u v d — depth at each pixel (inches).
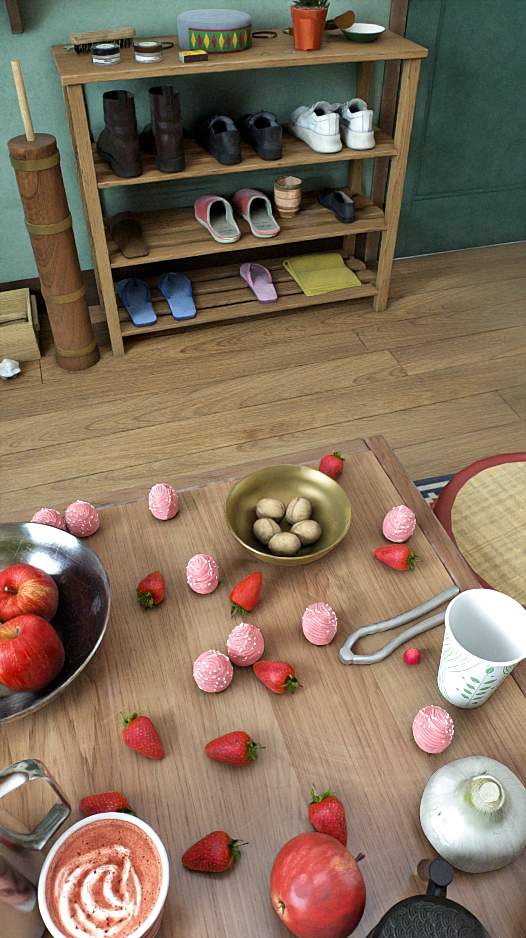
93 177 58.56
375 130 69.74
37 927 19.45
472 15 69.47
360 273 79.50
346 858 19.75
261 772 24.02
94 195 59.66
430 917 17.33
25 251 72.33
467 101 75.96
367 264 86.65
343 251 83.49
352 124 64.68
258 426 63.84
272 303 74.49
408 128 64.25
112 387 68.05
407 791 23.54
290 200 70.67
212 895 21.16
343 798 23.37
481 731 25.11
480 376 69.72
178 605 29.12
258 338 74.44
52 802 23.18
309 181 76.85
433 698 26.08
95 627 26.93
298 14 56.00
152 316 71.46
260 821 22.81
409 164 78.79
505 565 33.38
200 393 67.39
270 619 28.64
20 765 17.61
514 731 25.10
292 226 71.10
